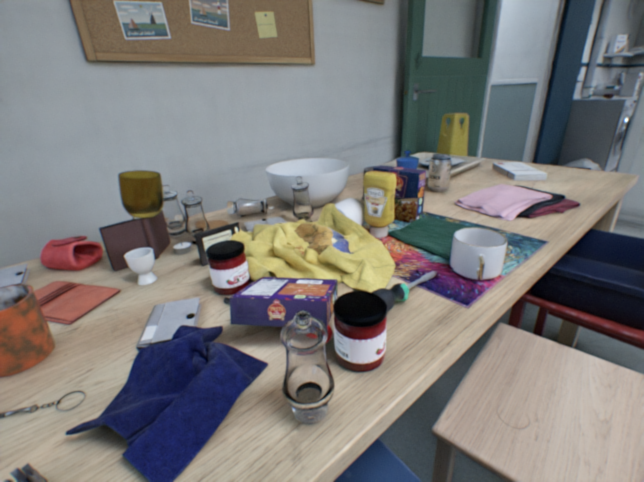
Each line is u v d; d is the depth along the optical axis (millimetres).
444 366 438
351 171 1978
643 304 866
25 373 437
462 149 1898
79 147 1105
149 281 636
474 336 484
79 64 1048
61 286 629
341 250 702
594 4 3489
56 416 374
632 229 2082
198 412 343
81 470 318
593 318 943
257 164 1555
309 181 901
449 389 1289
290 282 526
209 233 677
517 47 3271
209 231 676
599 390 726
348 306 404
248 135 1486
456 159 1388
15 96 974
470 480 990
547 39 3072
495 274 578
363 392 385
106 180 1180
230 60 1325
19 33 945
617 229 2137
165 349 405
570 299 982
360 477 585
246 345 466
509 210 851
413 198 822
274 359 439
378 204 745
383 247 709
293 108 1600
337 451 324
